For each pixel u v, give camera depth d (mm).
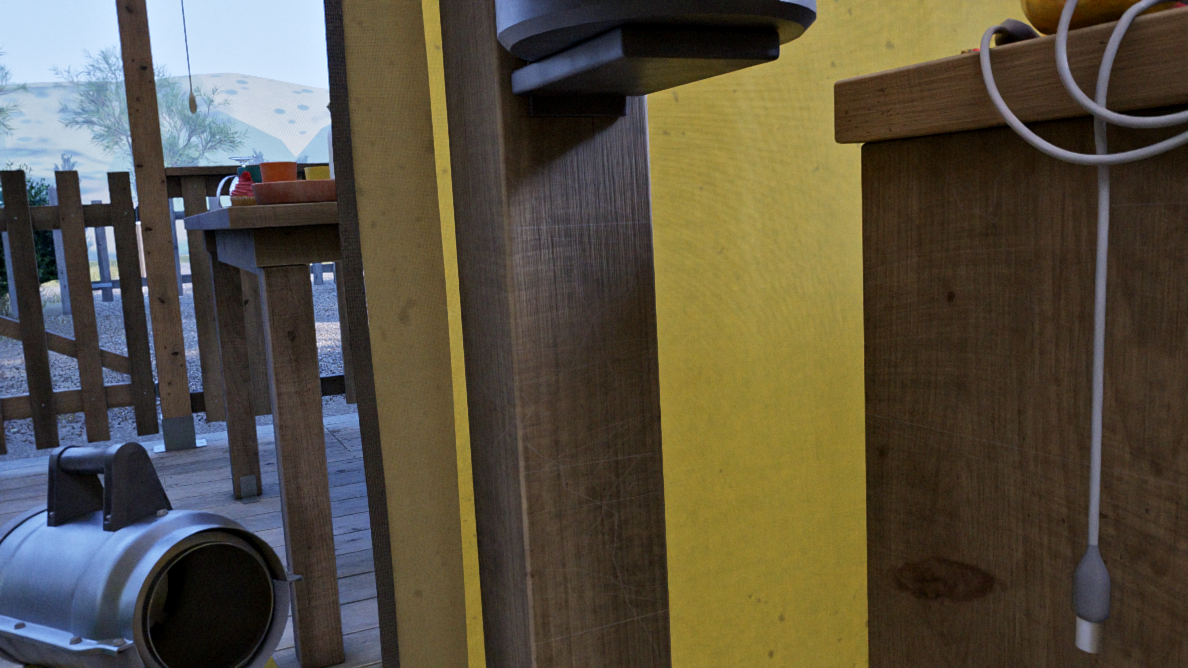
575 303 404
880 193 480
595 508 418
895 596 501
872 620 519
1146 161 353
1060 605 408
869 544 515
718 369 563
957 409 449
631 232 413
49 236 9117
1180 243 345
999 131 411
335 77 436
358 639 1655
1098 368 351
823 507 607
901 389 481
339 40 436
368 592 1862
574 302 404
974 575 450
